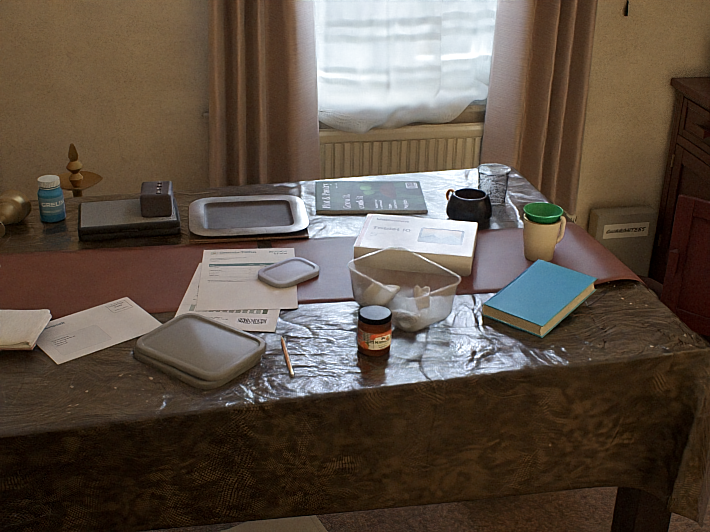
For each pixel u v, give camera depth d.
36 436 1.654
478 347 1.929
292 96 3.118
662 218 3.702
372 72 3.356
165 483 1.752
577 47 3.283
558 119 3.327
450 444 1.870
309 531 2.515
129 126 3.268
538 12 3.255
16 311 1.945
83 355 1.876
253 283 2.153
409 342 1.942
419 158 3.444
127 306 2.050
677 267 3.197
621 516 2.162
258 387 1.786
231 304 2.065
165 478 1.748
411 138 3.404
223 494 1.792
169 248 2.312
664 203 3.679
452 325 2.006
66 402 1.735
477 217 2.450
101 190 3.346
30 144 3.235
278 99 3.191
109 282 2.151
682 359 1.926
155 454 1.720
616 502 2.179
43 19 3.073
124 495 1.743
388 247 2.212
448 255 2.184
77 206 2.531
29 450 1.661
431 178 2.750
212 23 2.980
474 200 2.446
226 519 1.815
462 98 3.411
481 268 2.244
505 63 3.258
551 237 2.244
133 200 2.482
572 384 1.880
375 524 2.558
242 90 3.088
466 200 2.447
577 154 3.381
